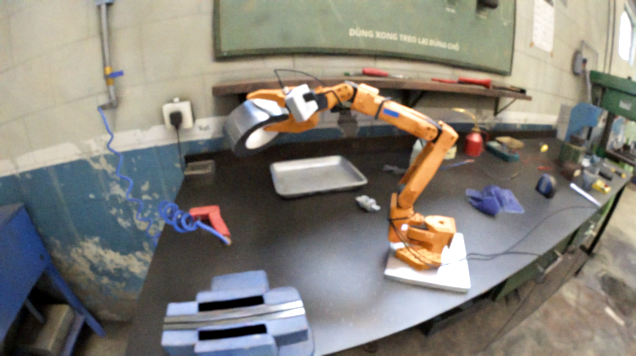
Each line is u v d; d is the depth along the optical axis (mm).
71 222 744
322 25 732
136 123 702
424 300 358
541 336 895
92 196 741
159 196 832
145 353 250
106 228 810
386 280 403
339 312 348
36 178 620
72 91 572
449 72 945
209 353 174
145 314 310
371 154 946
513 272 383
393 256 436
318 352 287
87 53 544
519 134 1223
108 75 568
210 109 765
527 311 896
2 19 328
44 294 813
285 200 646
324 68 812
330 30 746
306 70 799
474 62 940
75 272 834
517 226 511
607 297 932
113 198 774
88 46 536
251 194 672
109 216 795
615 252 1269
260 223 554
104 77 562
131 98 664
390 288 387
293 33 721
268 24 688
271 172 748
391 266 413
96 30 525
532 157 968
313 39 746
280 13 682
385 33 794
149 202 829
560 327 898
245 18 660
